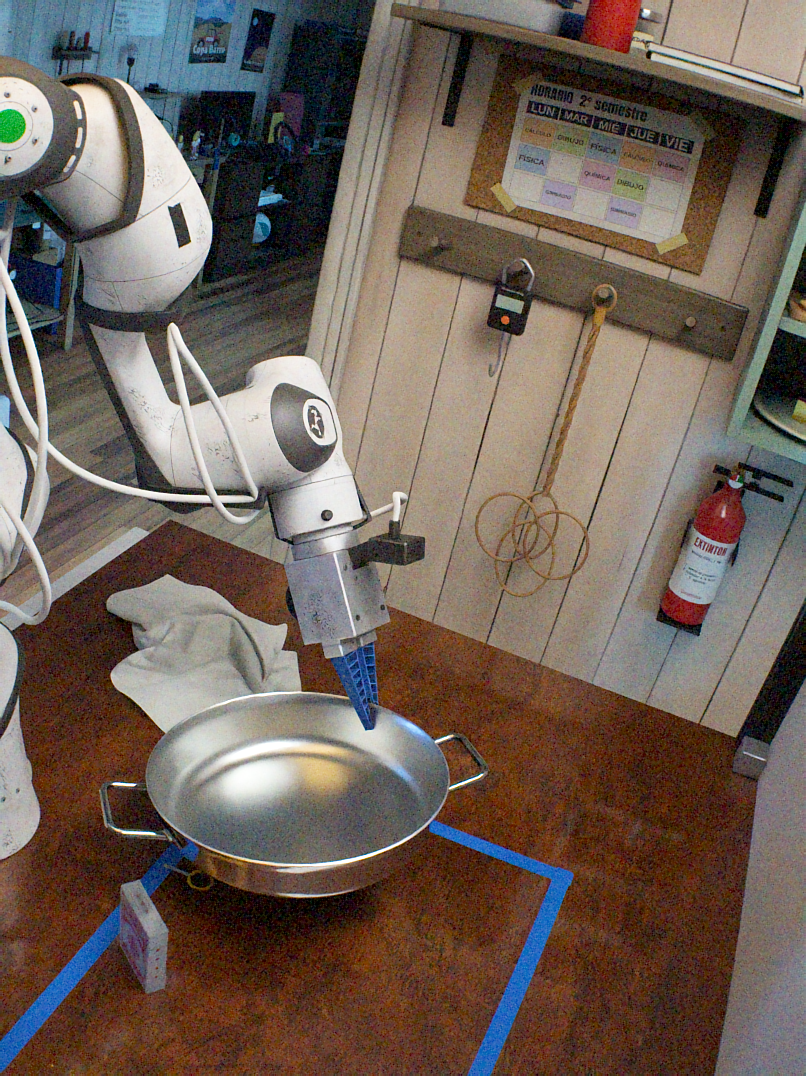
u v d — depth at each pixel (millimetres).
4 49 1863
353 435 1811
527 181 1496
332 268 1676
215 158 4968
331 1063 758
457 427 1726
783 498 1505
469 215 1565
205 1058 737
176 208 719
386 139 1540
